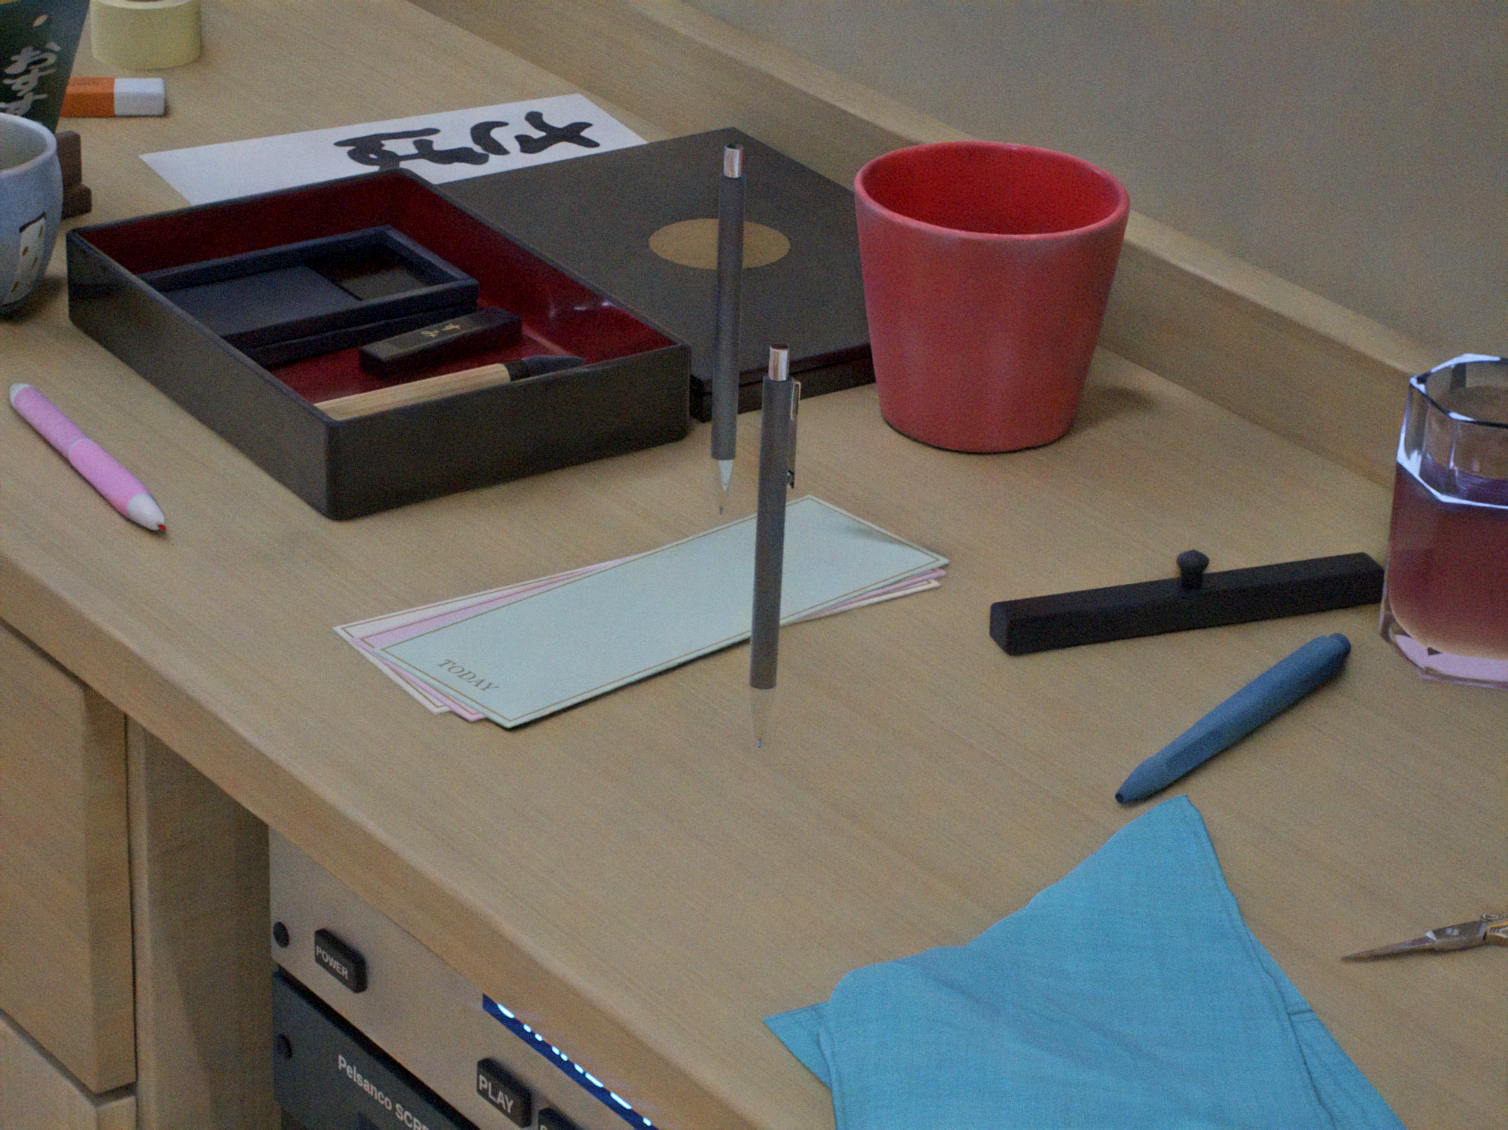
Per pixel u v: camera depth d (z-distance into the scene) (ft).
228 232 6.039
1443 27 5.457
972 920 4.574
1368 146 5.615
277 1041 5.311
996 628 5.148
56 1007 5.501
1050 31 6.076
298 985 5.276
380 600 5.217
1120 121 5.999
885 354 5.652
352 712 4.955
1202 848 4.623
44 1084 5.587
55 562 5.284
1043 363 5.589
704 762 4.872
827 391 5.815
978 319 5.536
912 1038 4.199
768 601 4.817
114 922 5.385
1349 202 5.667
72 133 6.309
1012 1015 4.287
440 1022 4.979
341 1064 5.200
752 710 4.882
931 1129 4.107
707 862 4.668
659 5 6.750
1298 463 5.662
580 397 5.539
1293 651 5.168
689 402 5.647
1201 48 5.831
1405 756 4.936
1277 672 5.020
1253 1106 4.219
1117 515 5.500
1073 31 6.036
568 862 4.659
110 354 5.868
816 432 5.705
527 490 5.514
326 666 5.056
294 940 5.228
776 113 6.497
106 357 5.858
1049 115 6.120
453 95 6.844
